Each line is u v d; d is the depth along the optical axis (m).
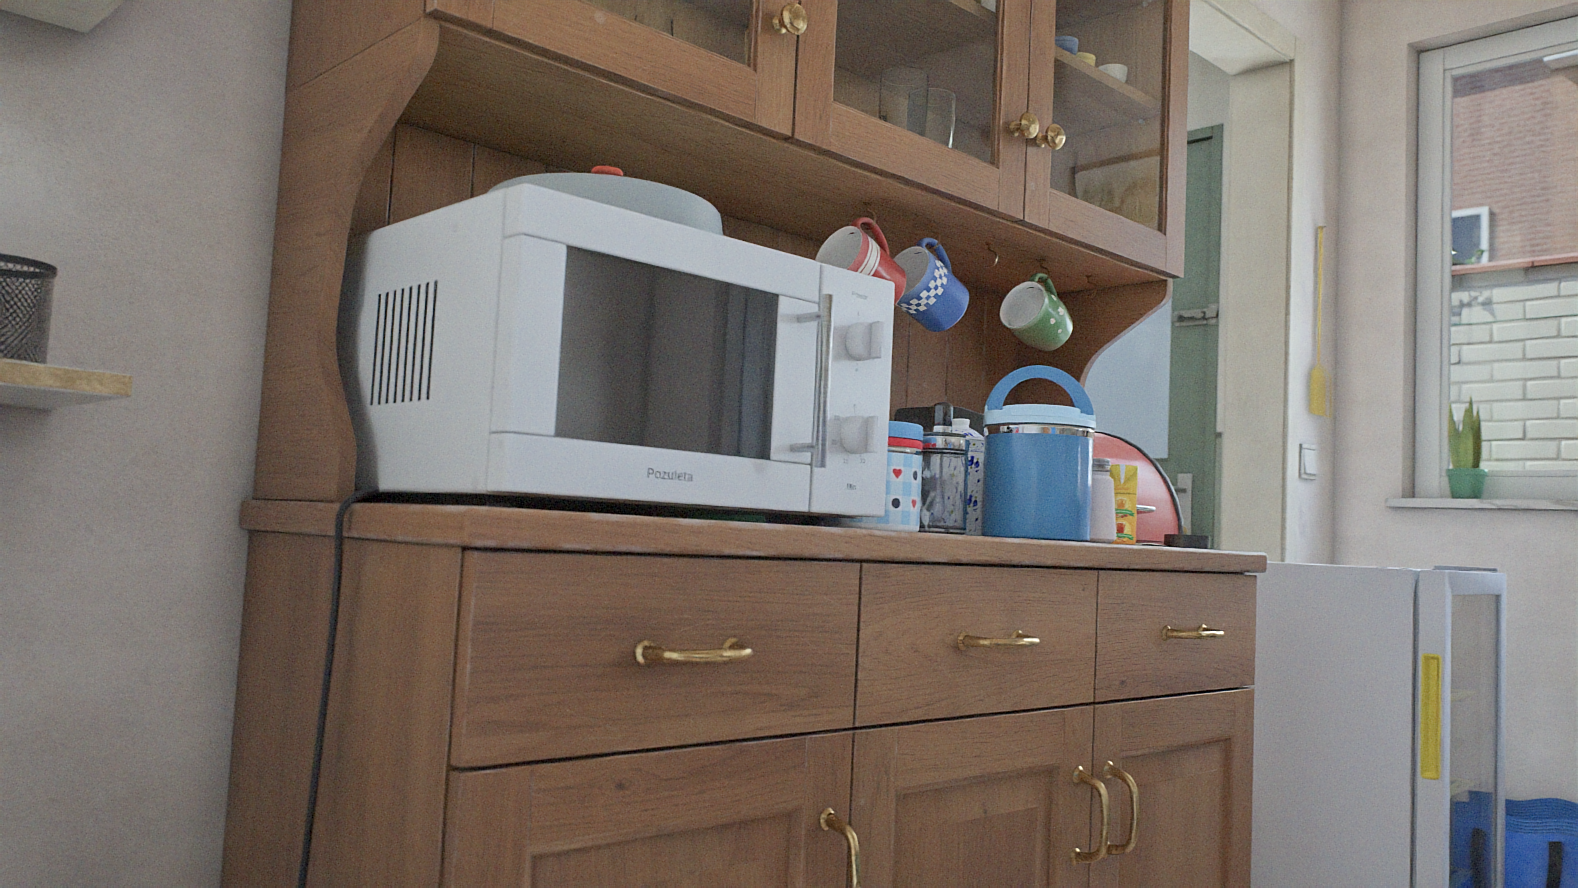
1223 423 2.995
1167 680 1.618
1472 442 2.862
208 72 1.228
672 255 1.114
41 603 1.118
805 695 1.158
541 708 0.959
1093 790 1.492
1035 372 1.545
